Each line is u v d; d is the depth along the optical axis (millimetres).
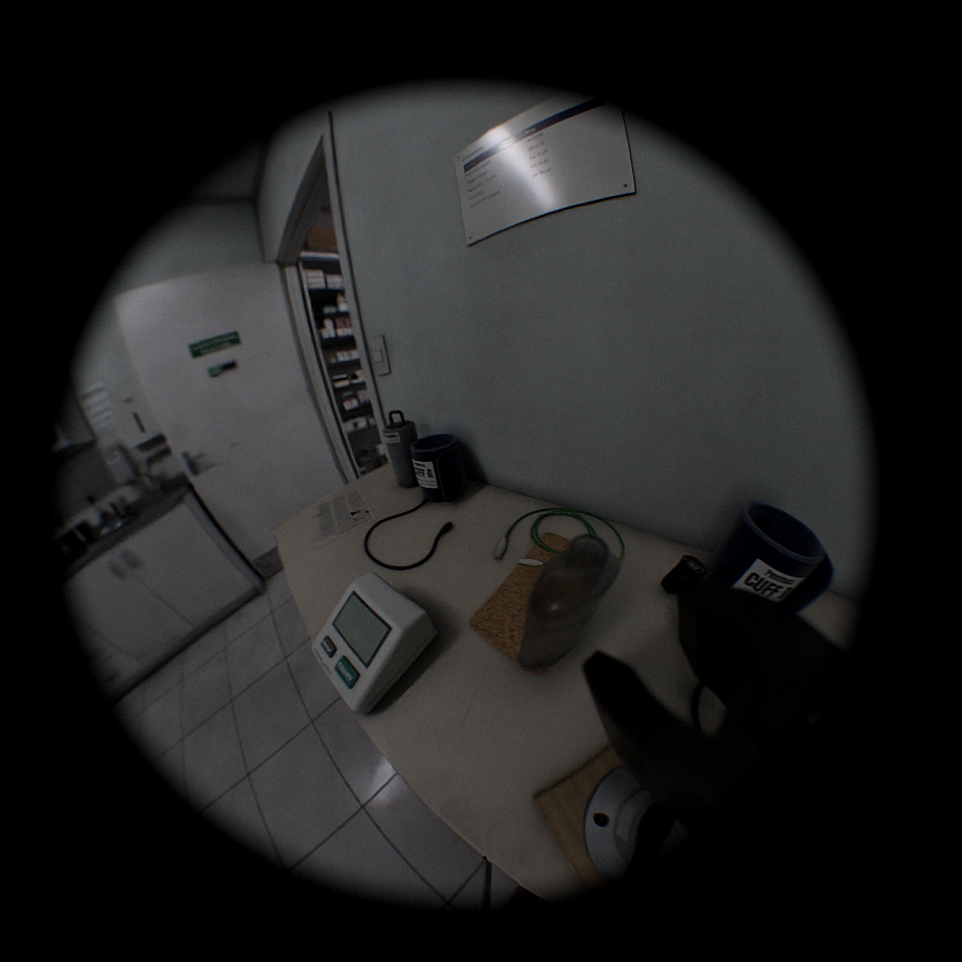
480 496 541
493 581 328
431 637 247
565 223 185
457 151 161
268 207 513
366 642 201
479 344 395
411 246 337
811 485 122
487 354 397
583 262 209
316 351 1248
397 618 214
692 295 150
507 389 413
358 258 433
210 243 507
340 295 1278
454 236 282
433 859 207
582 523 407
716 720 97
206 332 634
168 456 797
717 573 196
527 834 72
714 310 141
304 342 1107
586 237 184
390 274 412
